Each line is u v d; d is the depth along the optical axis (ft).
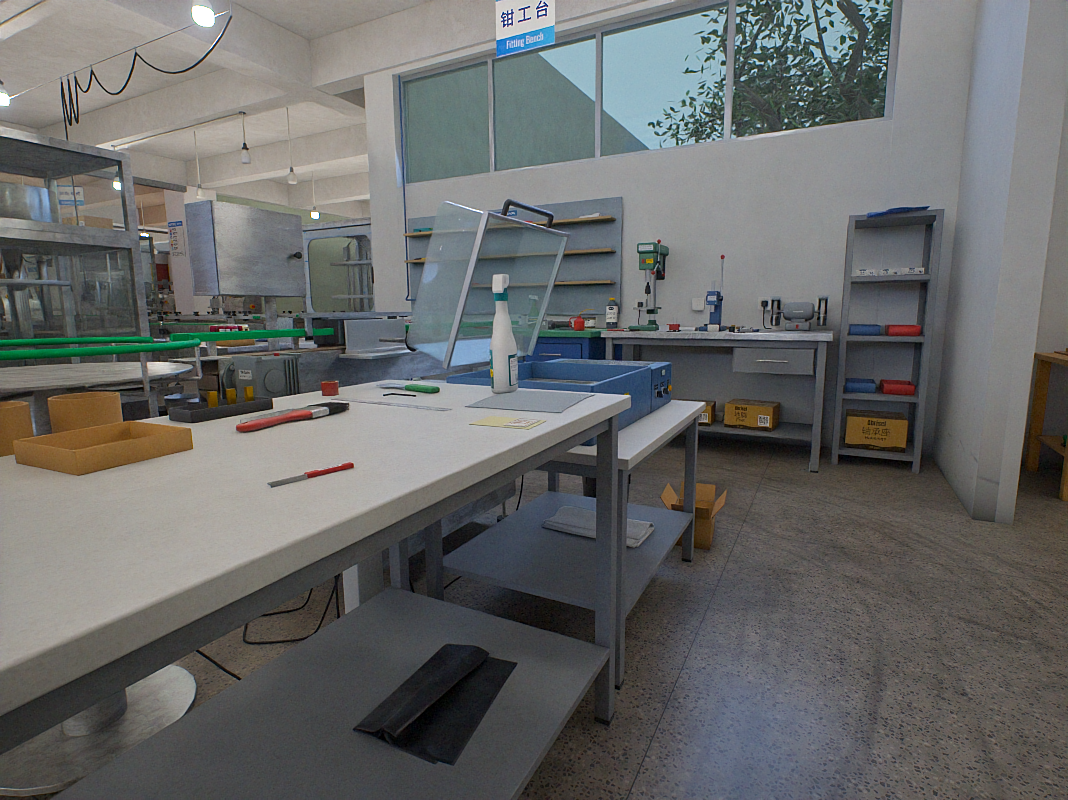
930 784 3.757
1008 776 3.815
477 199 16.112
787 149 12.334
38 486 2.020
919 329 10.666
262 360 4.637
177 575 1.329
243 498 1.875
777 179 12.505
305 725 3.444
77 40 17.853
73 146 9.081
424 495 2.015
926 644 5.320
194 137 27.888
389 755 3.207
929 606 5.995
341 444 2.625
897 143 11.411
